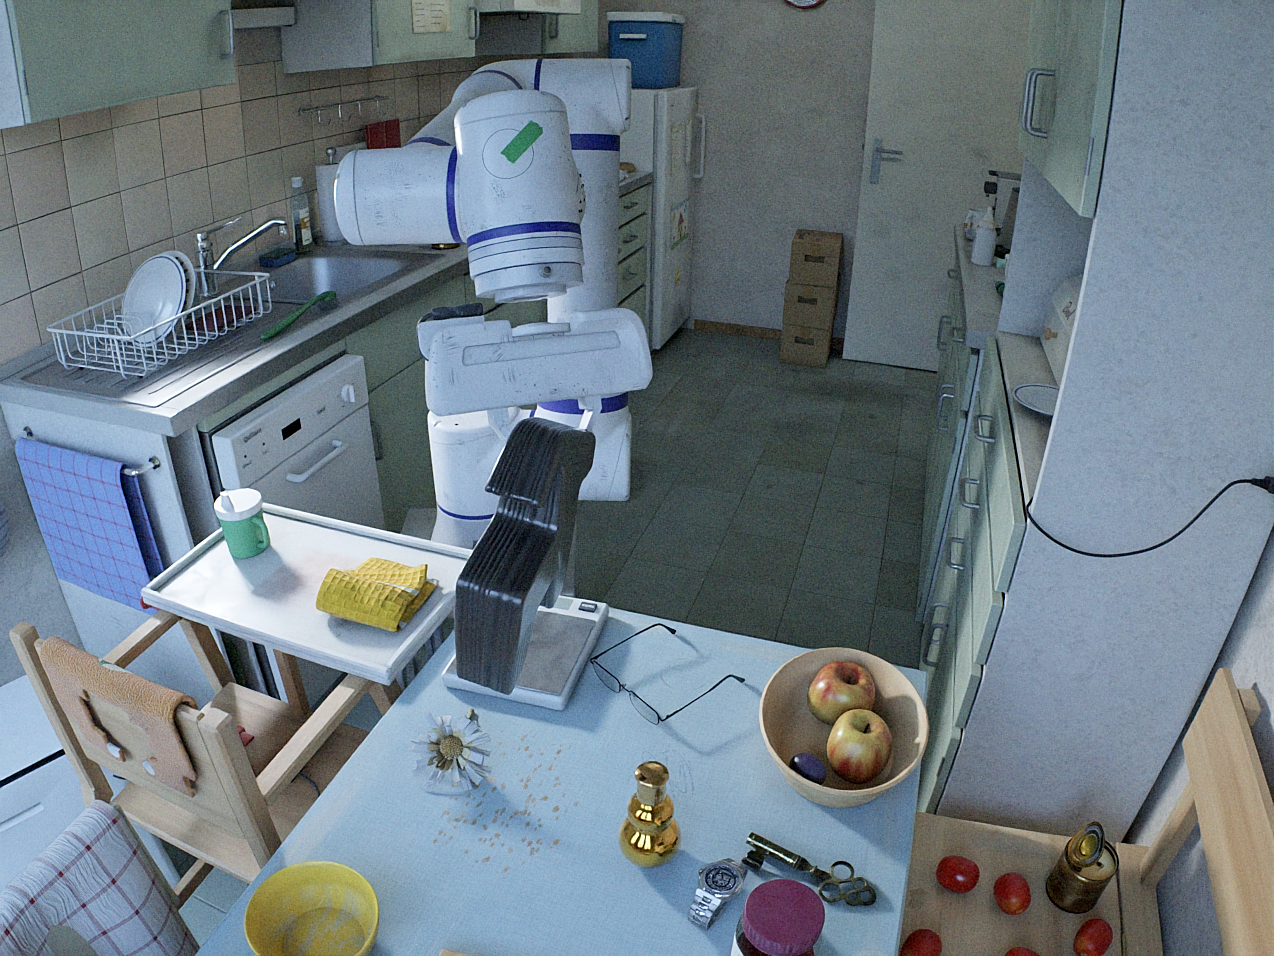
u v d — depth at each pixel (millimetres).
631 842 781
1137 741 1152
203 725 774
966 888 1051
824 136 3830
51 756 1201
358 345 1877
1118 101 796
